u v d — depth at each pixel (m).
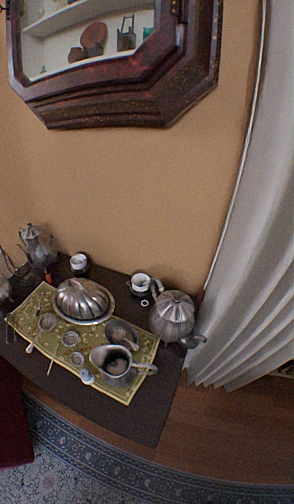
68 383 0.371
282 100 0.165
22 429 0.565
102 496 0.433
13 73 0.254
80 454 0.594
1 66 0.346
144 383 0.386
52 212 0.653
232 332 0.486
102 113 0.330
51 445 0.605
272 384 0.866
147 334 0.494
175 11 0.136
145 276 0.607
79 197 0.559
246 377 0.689
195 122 0.324
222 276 0.400
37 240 0.600
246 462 0.535
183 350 0.456
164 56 0.187
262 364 0.592
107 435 0.695
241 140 0.310
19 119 0.455
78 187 0.537
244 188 0.307
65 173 0.522
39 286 0.611
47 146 0.485
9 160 0.579
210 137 0.331
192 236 0.490
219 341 0.576
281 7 0.095
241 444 0.620
